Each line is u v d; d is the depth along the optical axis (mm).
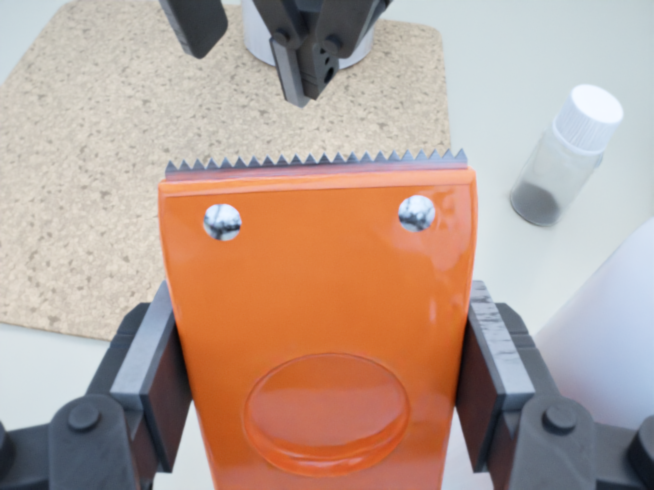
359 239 89
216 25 192
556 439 69
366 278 91
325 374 100
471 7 424
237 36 371
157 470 89
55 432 69
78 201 281
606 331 91
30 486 67
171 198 85
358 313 94
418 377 100
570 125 237
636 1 471
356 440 110
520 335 98
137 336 91
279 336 95
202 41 190
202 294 91
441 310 94
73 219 274
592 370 95
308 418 106
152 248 267
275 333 94
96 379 86
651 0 478
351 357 98
